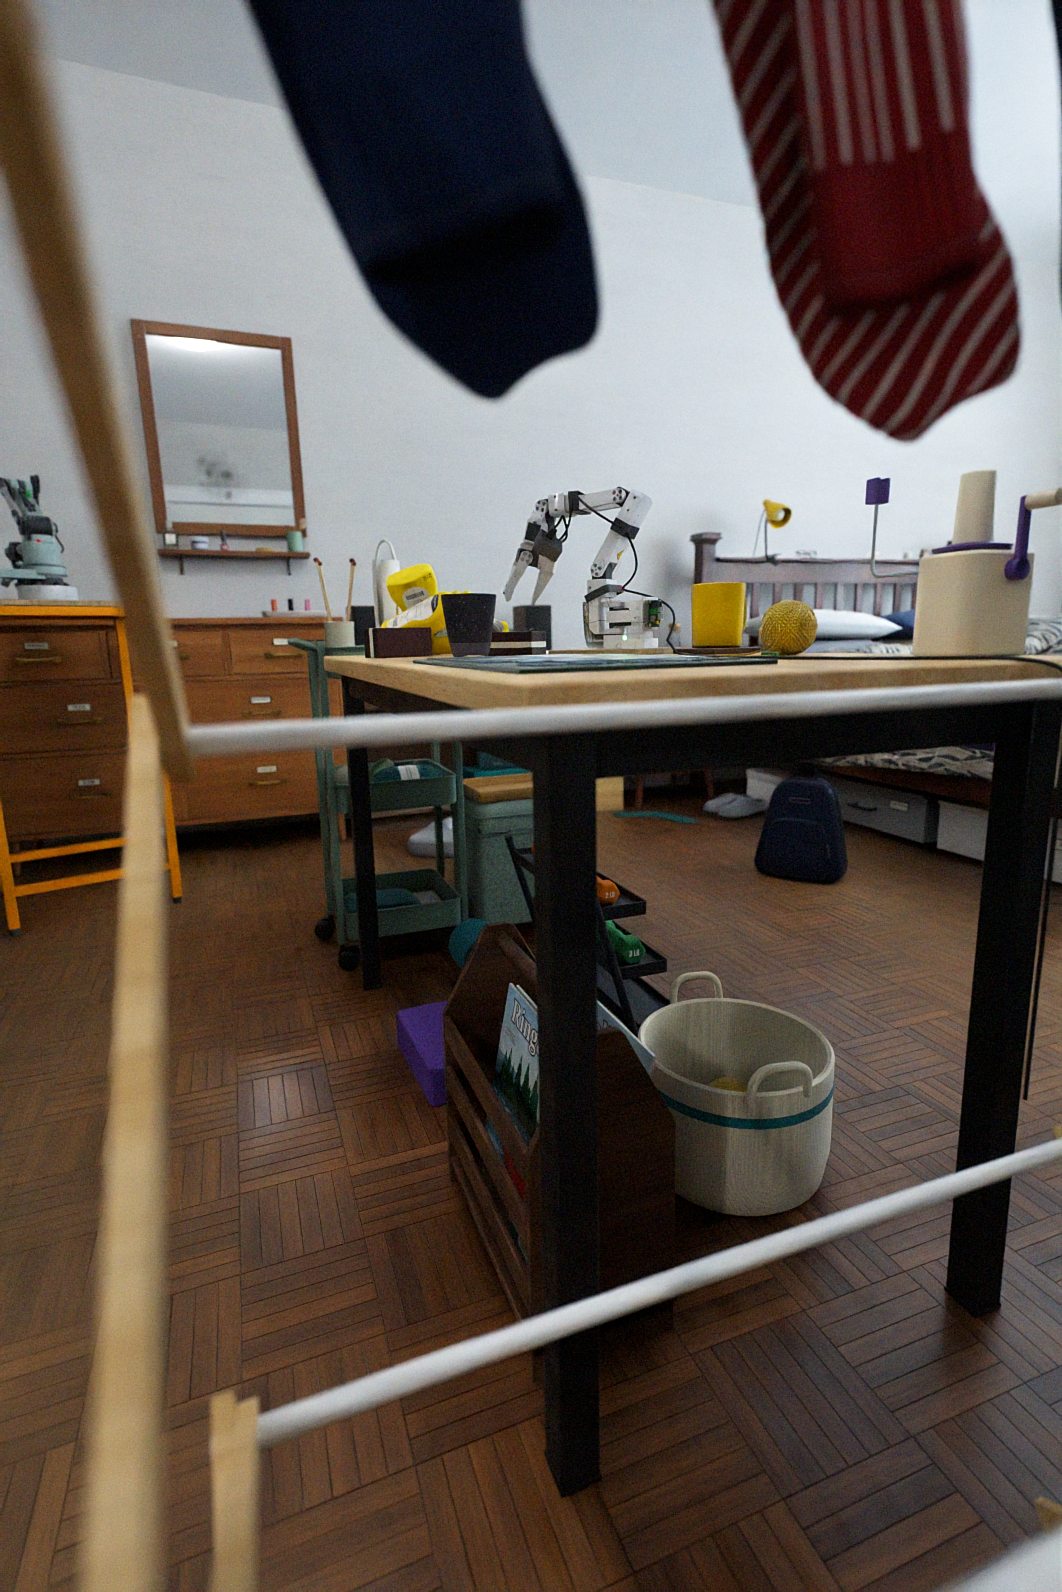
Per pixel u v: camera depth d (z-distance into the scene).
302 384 3.113
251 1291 0.949
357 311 3.138
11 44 0.120
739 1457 0.751
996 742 0.801
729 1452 0.755
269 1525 0.704
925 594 0.836
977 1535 0.687
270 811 2.909
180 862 2.807
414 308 0.279
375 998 1.708
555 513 1.275
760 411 3.861
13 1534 0.705
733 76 0.313
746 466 3.887
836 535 4.152
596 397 3.551
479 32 0.236
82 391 0.171
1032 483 4.574
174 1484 0.739
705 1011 1.256
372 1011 1.648
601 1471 0.740
